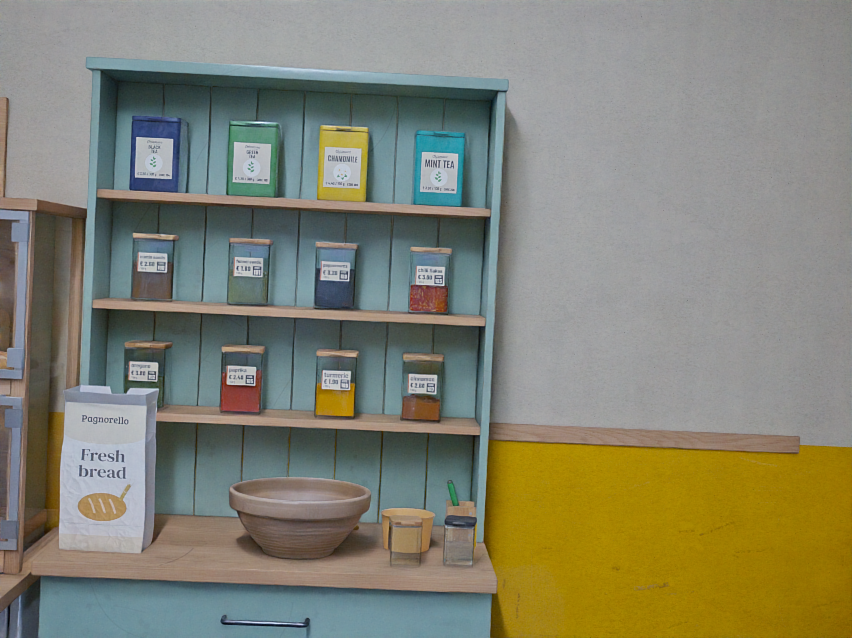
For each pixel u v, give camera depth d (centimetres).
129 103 290.6
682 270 297.9
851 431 300.6
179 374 293.3
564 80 295.3
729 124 296.9
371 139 292.8
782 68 296.9
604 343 297.9
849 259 299.1
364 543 274.1
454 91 280.6
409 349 294.9
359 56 293.5
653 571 300.3
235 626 251.1
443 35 294.0
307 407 294.6
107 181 285.3
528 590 299.5
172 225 292.0
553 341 297.5
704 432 298.9
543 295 297.0
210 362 293.5
